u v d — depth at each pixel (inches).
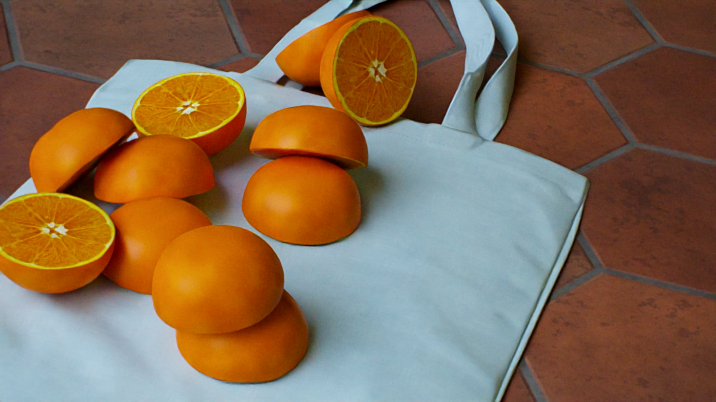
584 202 46.16
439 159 46.03
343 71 45.98
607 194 46.61
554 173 46.47
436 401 38.32
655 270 43.96
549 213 44.82
